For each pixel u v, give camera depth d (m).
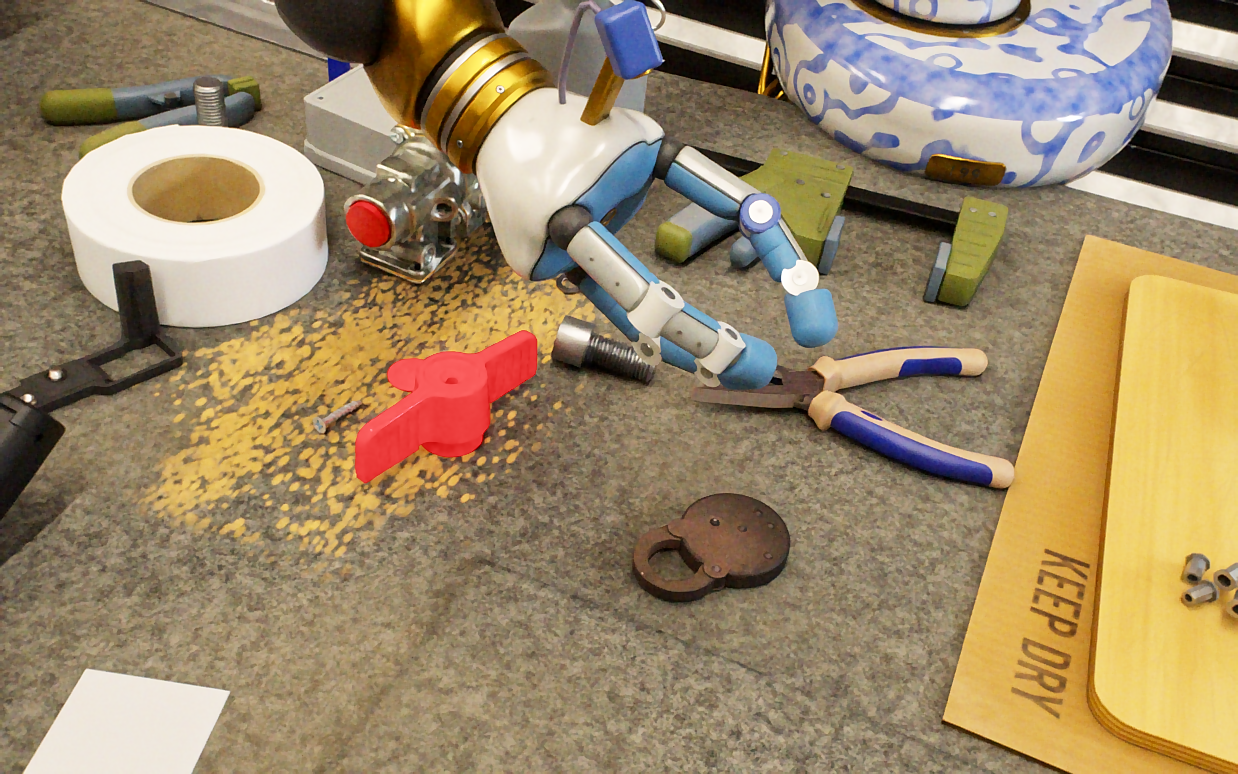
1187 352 0.913
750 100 1.155
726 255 0.974
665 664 0.682
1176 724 0.677
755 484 0.796
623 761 0.637
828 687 0.689
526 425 0.813
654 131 0.583
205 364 0.825
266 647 0.672
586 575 0.728
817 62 1.100
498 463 0.786
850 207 1.041
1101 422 0.865
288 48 1.130
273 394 0.811
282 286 0.860
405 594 0.705
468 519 0.750
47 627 0.669
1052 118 1.042
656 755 0.641
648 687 0.670
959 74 1.053
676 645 0.692
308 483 0.758
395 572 0.716
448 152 0.592
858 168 1.087
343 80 1.005
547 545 0.741
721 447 0.817
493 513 0.755
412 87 0.582
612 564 0.736
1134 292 0.961
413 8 0.571
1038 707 0.690
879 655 0.708
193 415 0.790
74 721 0.630
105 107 1.002
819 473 0.809
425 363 0.770
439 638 0.679
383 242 0.859
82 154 0.952
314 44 0.606
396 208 0.854
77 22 1.121
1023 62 1.074
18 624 0.669
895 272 0.980
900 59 1.065
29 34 1.097
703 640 0.703
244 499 0.744
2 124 0.997
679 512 0.771
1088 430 0.857
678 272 0.952
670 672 0.678
